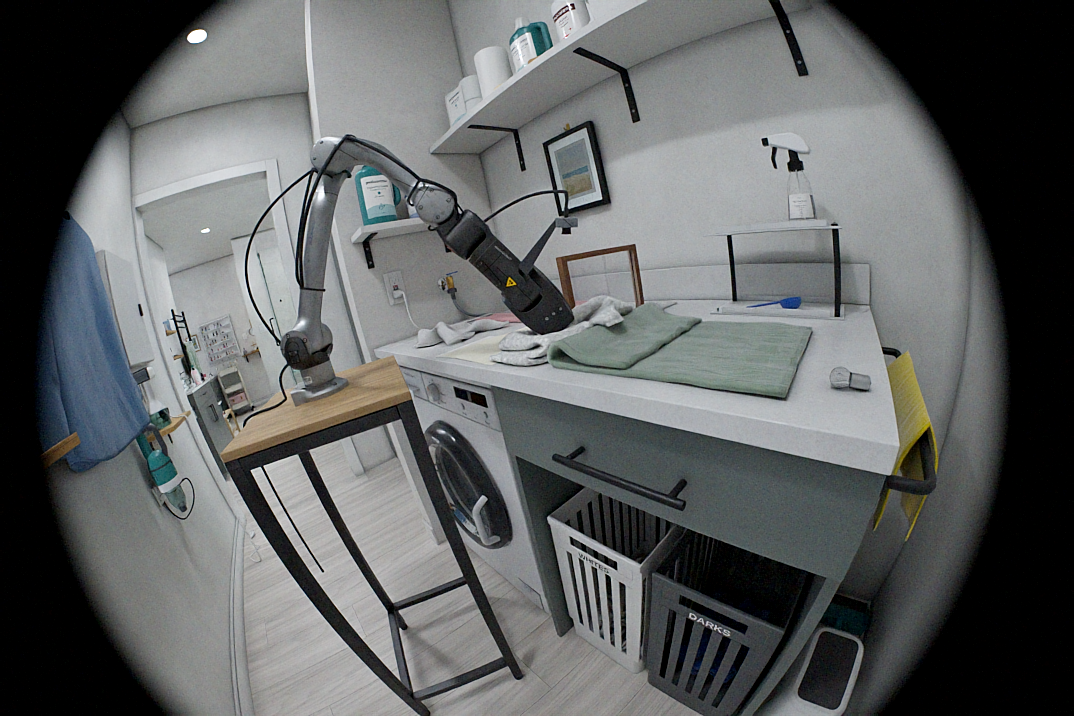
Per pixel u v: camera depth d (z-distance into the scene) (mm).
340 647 932
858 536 215
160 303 2419
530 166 1136
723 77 561
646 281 961
